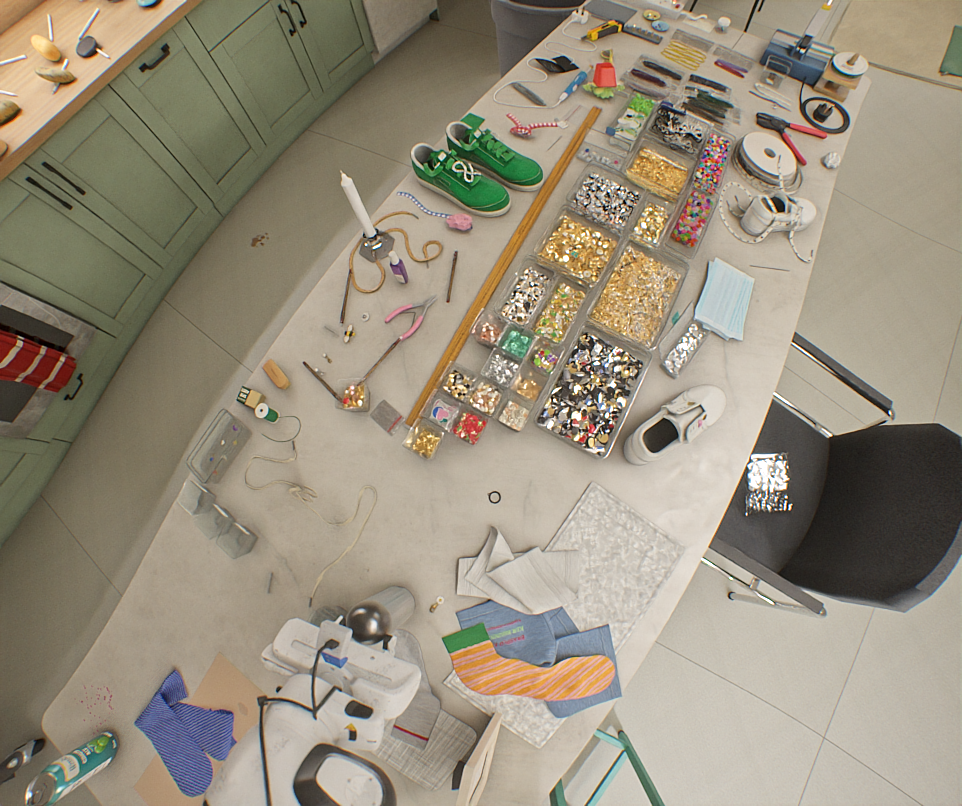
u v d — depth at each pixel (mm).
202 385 1784
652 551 778
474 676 734
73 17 1260
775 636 1345
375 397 901
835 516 948
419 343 924
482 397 841
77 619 1541
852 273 1700
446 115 2087
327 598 802
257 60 1595
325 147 2097
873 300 1656
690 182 991
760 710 1276
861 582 741
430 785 687
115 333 1712
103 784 718
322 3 1671
